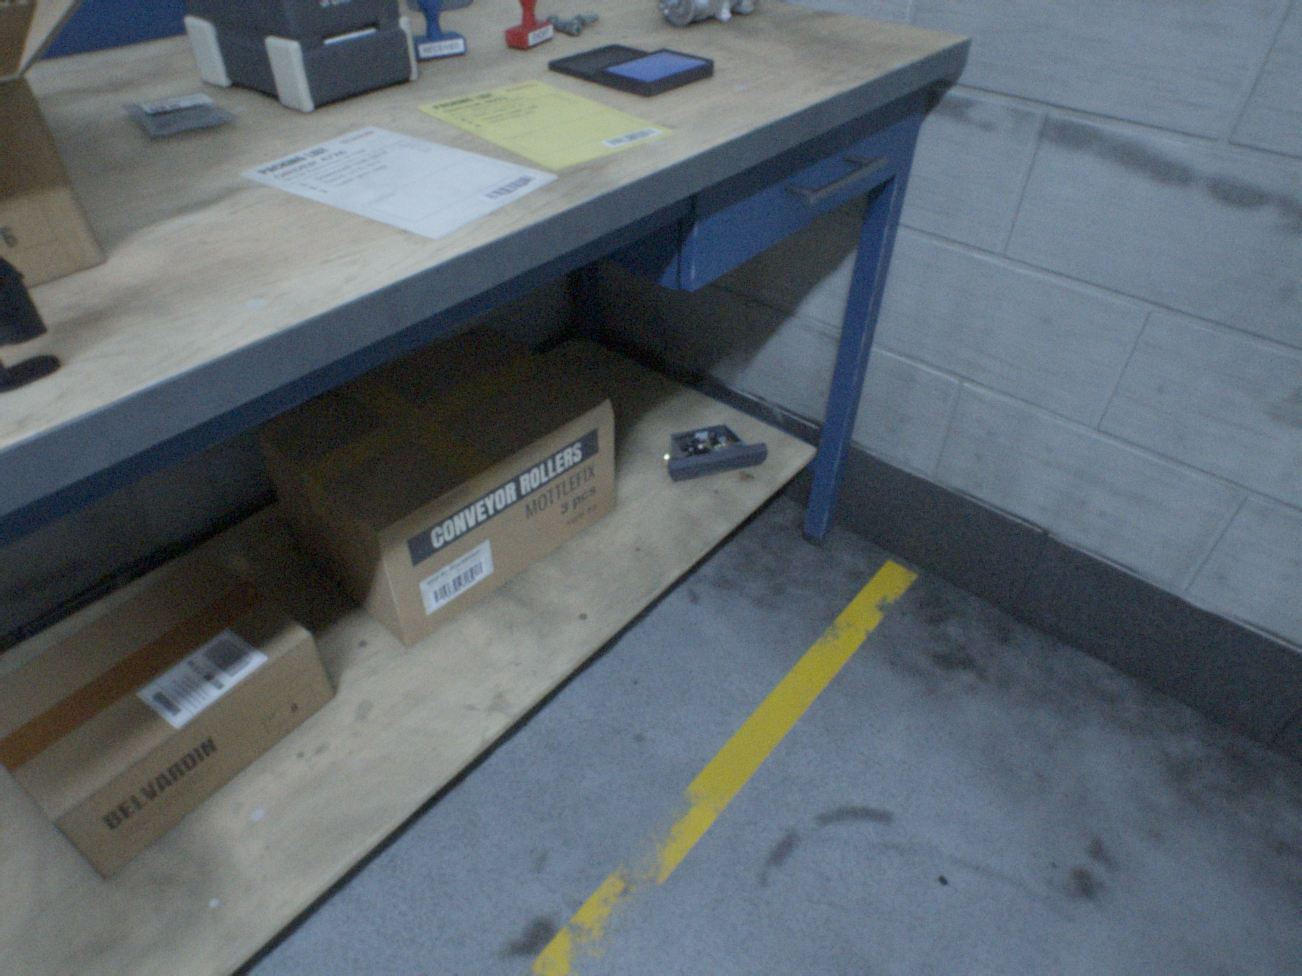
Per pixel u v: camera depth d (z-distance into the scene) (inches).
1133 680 54.87
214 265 21.77
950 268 49.10
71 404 17.07
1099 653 55.68
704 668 54.98
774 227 37.15
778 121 31.50
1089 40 39.16
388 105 31.88
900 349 53.99
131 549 49.27
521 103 32.08
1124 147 40.39
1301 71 34.92
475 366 50.29
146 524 49.49
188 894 35.28
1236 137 37.41
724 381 65.93
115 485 19.47
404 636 44.42
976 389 51.93
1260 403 42.05
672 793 48.30
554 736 50.97
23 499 16.64
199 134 29.12
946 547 59.59
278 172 26.41
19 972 32.93
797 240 54.93
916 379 54.32
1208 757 50.68
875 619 58.32
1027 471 52.43
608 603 47.83
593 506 51.85
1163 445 46.18
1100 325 45.21
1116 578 52.12
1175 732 51.96
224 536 51.34
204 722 36.37
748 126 30.79
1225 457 44.40
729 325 62.44
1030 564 55.89
